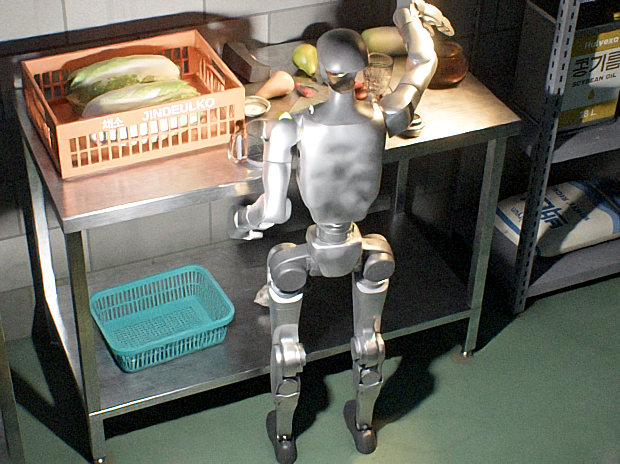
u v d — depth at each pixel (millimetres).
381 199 3955
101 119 2740
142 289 3406
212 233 3730
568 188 4068
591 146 3518
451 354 3656
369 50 3324
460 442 3352
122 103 2808
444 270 3664
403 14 2862
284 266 2877
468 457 3306
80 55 3002
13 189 3330
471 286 3482
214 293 3533
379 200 3954
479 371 3597
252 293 3539
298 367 3076
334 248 2842
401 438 3357
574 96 3463
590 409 3479
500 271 3844
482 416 3440
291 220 3839
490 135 3088
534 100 3564
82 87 2913
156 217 3600
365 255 2922
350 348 3387
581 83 3445
